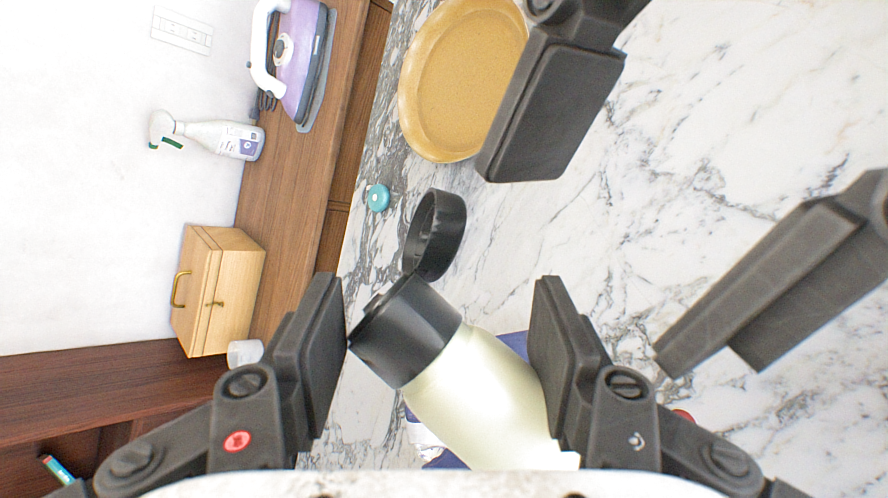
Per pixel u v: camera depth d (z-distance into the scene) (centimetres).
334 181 89.8
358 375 73.7
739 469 7.8
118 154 96.2
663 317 41.2
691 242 39.9
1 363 88.9
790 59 35.7
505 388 11.6
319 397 10.8
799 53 35.3
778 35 36.4
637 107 44.1
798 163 34.9
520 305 52.3
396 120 70.8
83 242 96.4
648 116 43.3
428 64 65.3
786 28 36.0
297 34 84.9
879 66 32.0
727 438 37.1
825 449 32.8
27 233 89.4
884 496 30.6
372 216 73.7
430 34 64.0
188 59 100.4
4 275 88.7
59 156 89.4
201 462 8.1
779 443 34.7
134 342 108.1
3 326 90.9
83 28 86.5
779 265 6.3
